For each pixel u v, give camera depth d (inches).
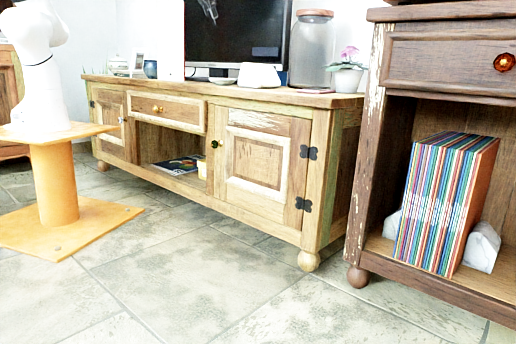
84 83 87.80
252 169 43.53
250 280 39.54
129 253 43.78
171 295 36.14
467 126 40.10
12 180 67.55
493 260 32.67
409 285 33.71
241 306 35.05
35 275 38.00
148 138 64.08
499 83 25.24
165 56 52.60
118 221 51.38
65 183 47.83
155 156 66.14
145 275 39.34
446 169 30.59
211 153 48.23
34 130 43.97
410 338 31.64
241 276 40.22
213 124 46.87
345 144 39.50
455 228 30.86
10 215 51.22
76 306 33.57
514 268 34.36
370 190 34.70
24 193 61.33
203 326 31.99
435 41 27.55
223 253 45.06
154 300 35.19
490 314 29.24
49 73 43.54
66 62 83.43
